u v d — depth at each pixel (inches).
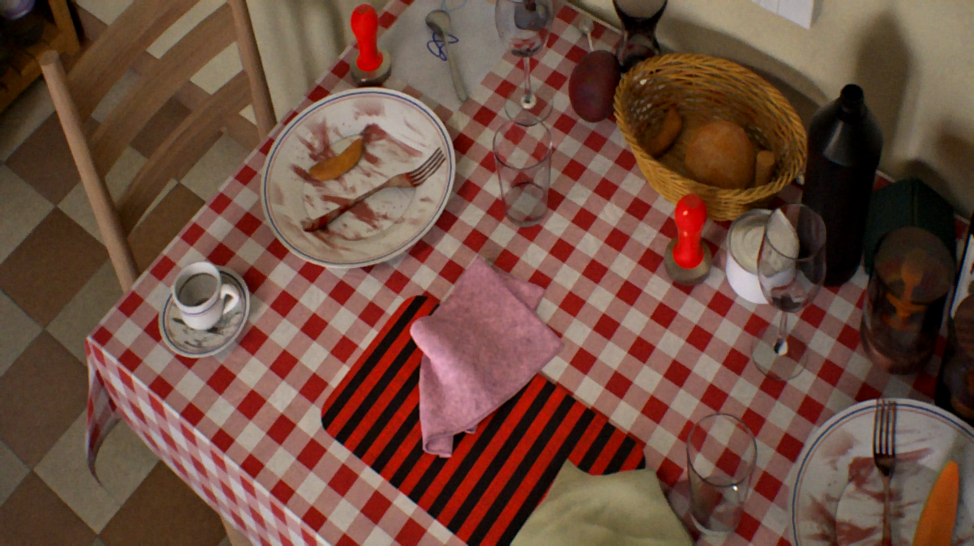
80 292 104.26
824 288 60.29
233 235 65.40
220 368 60.84
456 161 66.85
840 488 54.07
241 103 81.37
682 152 65.59
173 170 78.81
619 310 60.68
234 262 64.40
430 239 64.10
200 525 91.25
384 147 67.55
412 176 65.91
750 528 53.77
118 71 72.39
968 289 55.28
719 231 62.76
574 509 53.98
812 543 52.33
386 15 73.58
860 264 60.87
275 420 58.94
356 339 61.09
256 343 61.48
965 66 57.82
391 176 66.37
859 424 55.15
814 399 56.98
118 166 111.83
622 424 57.20
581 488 54.47
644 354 59.17
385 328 61.21
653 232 63.09
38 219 109.20
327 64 95.38
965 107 59.07
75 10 120.18
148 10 72.85
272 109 83.06
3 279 105.78
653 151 65.16
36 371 100.15
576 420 57.44
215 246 65.09
